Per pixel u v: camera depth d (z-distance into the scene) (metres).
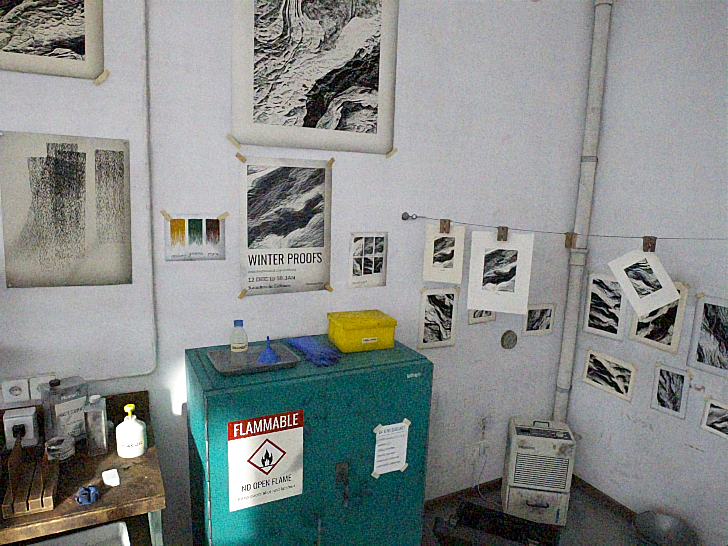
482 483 3.005
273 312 2.193
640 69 2.596
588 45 2.783
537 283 2.920
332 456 1.843
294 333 2.258
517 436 2.630
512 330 2.893
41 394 1.687
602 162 2.840
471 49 2.426
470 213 2.600
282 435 1.736
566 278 3.030
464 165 2.528
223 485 1.666
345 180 2.241
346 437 1.862
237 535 1.724
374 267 2.387
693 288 2.415
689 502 2.469
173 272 1.969
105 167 1.791
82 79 1.710
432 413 2.722
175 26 1.815
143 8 1.741
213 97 1.922
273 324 2.203
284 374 1.784
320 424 1.800
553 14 2.627
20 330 1.756
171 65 1.833
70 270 1.796
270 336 2.207
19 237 1.704
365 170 2.278
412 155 2.378
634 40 2.615
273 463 1.739
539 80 2.660
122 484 1.494
